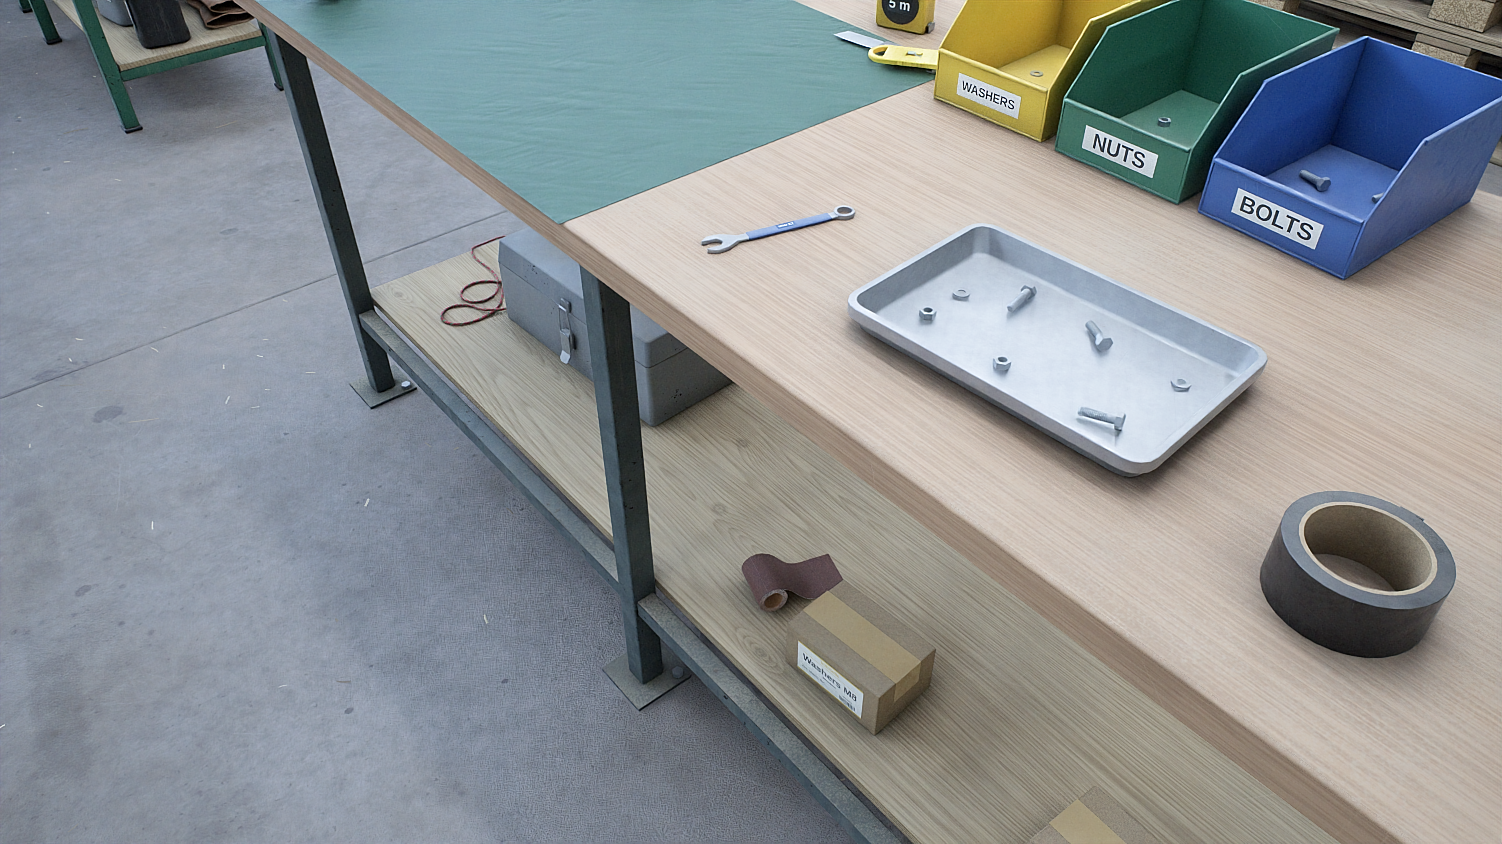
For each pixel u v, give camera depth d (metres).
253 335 2.418
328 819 1.545
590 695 1.701
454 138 1.261
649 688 1.703
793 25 1.516
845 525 1.672
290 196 2.885
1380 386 0.914
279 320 2.461
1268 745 0.661
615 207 1.142
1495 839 0.611
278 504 2.020
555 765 1.609
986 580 1.588
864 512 1.693
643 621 1.618
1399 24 3.034
